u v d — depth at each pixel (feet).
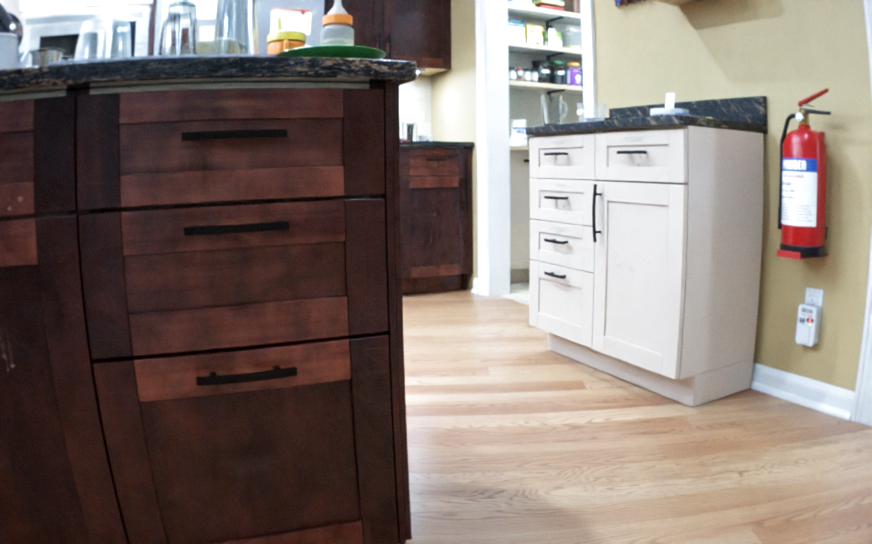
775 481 4.583
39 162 2.413
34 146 2.392
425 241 12.615
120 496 2.713
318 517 3.232
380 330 3.254
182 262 2.800
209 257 2.856
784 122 6.294
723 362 6.555
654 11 7.924
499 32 12.094
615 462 5.246
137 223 2.662
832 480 4.432
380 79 3.050
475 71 12.490
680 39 7.574
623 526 4.185
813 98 5.570
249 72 2.737
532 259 8.581
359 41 12.468
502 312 11.221
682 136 5.927
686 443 5.522
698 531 4.005
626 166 6.754
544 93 15.761
